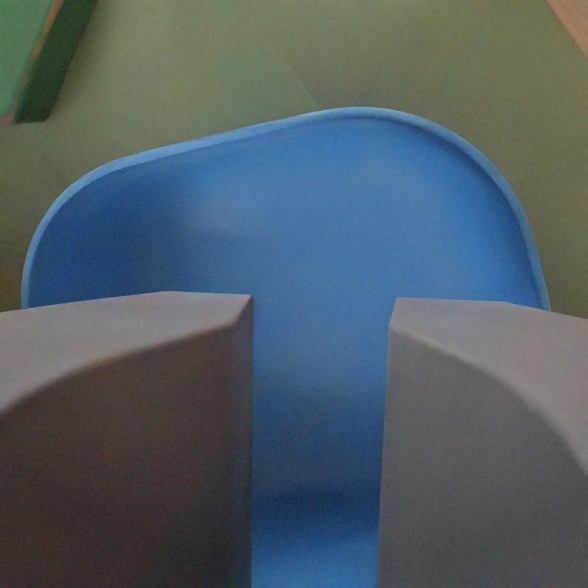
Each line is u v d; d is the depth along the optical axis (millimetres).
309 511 135
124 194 136
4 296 164
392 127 126
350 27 155
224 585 52
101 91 162
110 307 59
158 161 117
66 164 162
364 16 155
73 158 162
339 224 148
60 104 163
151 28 161
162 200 146
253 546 128
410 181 144
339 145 141
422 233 145
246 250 151
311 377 148
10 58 144
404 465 50
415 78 153
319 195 148
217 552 51
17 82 144
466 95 151
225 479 53
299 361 149
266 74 157
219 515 52
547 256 148
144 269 148
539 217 148
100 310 57
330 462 143
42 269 118
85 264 134
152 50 161
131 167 115
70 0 147
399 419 52
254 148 136
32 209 163
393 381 54
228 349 54
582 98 148
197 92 159
